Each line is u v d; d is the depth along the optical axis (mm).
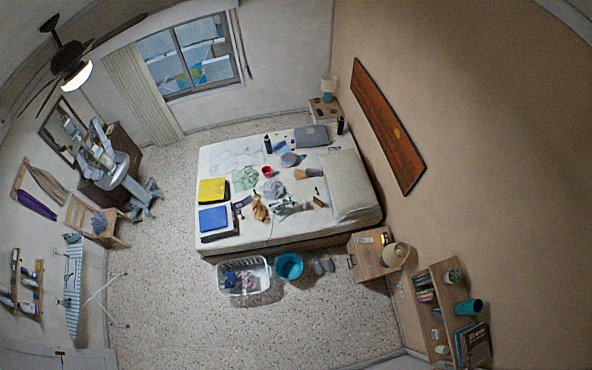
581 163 349
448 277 1028
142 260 2420
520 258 671
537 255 574
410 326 1830
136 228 2637
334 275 2413
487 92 728
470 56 746
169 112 2894
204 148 2562
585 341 217
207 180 2212
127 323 1980
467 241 1048
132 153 2947
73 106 1842
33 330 672
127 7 1410
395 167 1753
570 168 401
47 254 1268
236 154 2466
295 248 2389
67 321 1154
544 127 487
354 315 2190
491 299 842
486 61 667
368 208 2076
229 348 1987
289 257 2374
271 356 1968
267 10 2085
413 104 1345
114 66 1883
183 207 2810
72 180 1893
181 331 2033
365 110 2105
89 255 2022
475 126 864
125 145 2754
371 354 1965
